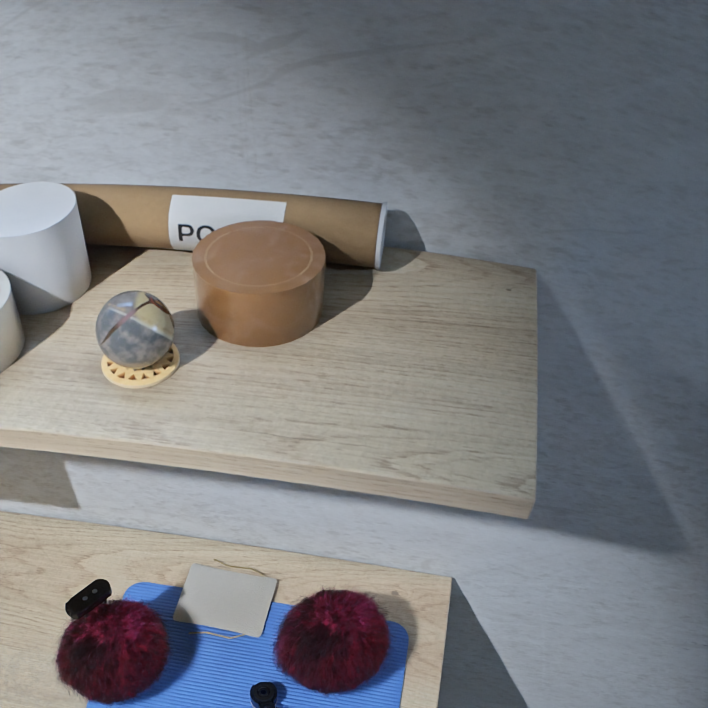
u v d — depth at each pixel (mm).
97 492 1042
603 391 725
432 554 1009
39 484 1051
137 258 645
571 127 510
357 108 541
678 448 760
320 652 889
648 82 457
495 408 550
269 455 536
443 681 1284
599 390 726
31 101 577
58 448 568
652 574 940
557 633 1098
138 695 970
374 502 947
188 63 531
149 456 557
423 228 623
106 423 556
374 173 588
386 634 994
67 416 561
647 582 956
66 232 570
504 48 469
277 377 570
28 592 1048
